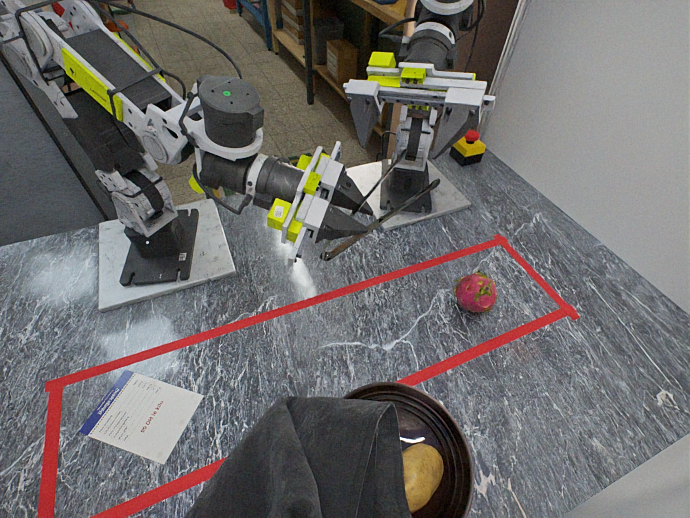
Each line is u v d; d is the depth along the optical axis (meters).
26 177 1.132
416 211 0.868
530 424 0.569
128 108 0.433
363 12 2.733
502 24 1.457
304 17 2.316
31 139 1.067
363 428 0.460
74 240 0.783
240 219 0.849
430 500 0.481
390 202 0.876
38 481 0.491
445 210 0.881
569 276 0.776
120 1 2.325
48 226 1.269
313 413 0.507
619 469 0.532
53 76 0.483
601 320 0.705
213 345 0.635
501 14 1.422
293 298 0.708
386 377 0.610
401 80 0.456
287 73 3.115
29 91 0.888
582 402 0.596
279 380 0.598
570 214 0.902
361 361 0.627
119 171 0.586
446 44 0.451
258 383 0.593
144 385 0.582
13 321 0.649
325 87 2.966
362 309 0.698
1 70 0.934
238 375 0.601
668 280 0.738
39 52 0.431
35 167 1.123
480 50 1.499
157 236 0.689
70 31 0.484
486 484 0.512
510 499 0.501
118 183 0.584
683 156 0.656
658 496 0.341
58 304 0.676
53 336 0.633
